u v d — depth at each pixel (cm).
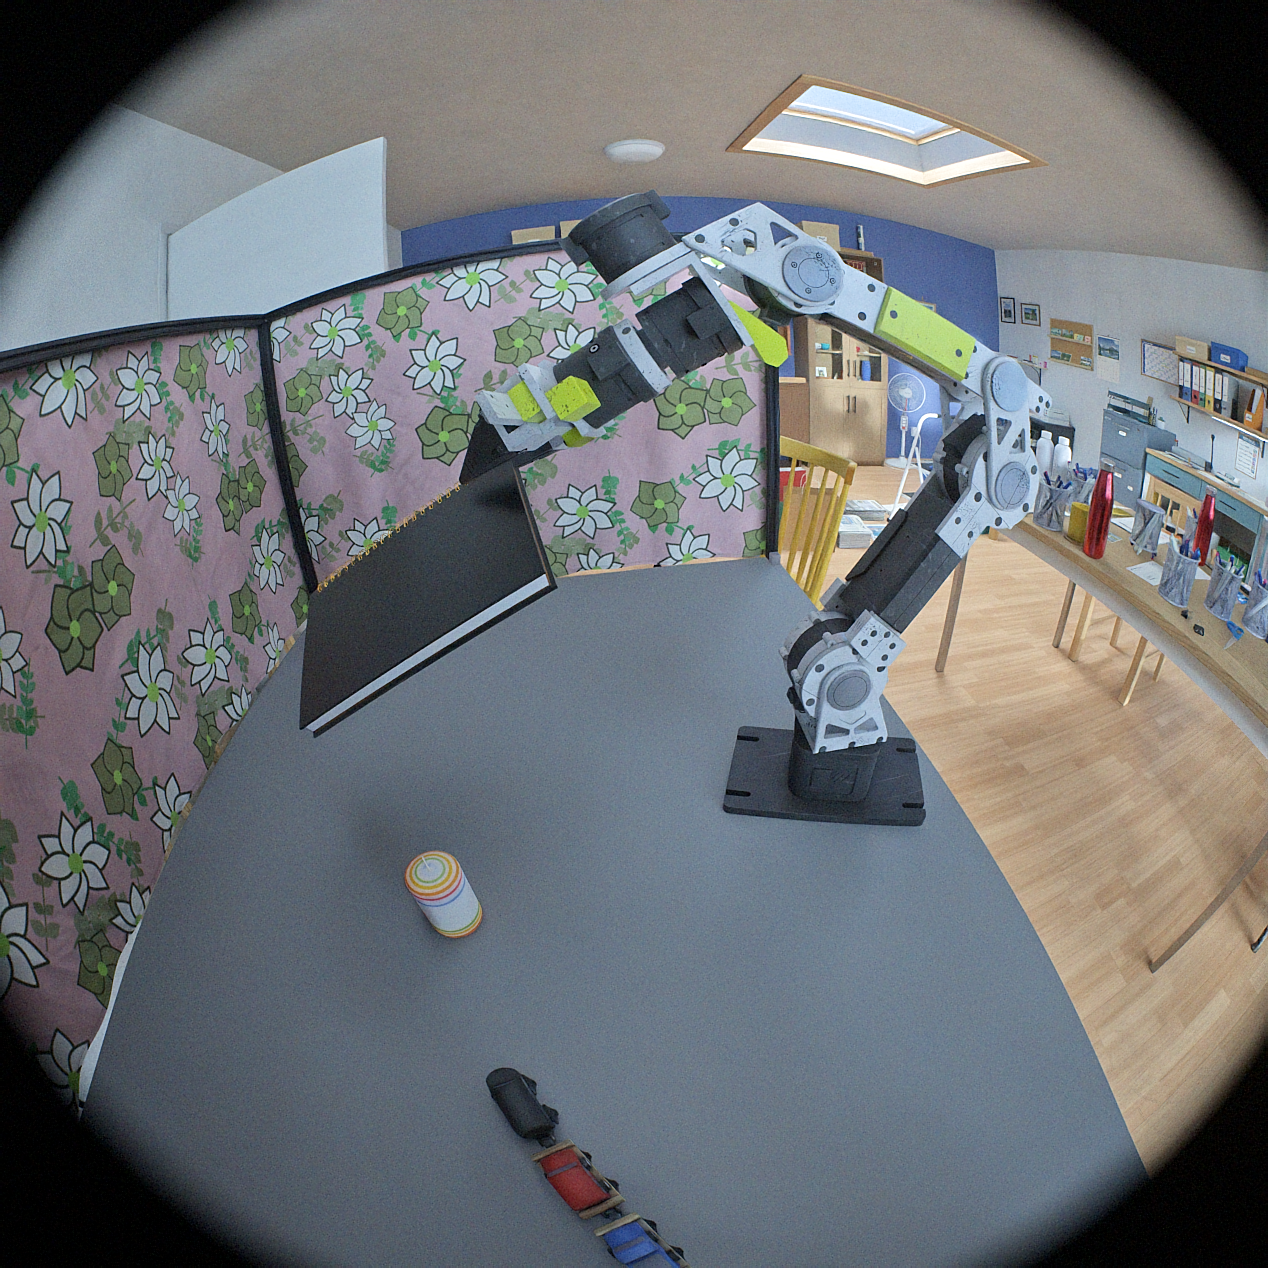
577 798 56.6
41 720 27.1
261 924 39.4
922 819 48.0
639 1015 35.0
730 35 101.8
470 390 88.1
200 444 60.3
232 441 71.3
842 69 116.7
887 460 488.3
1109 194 136.7
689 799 55.6
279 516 88.7
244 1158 16.1
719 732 64.5
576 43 107.2
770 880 45.7
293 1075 25.7
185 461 57.4
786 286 29.8
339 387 82.7
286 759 62.0
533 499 98.0
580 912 44.1
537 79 135.4
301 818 53.1
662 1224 18.3
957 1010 30.3
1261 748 48.7
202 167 90.1
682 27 97.6
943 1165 18.1
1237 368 145.8
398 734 66.8
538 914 44.0
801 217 379.9
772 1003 34.8
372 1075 27.9
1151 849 99.8
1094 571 102.4
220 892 41.7
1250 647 62.8
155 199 74.2
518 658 81.4
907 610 42.4
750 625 85.4
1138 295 228.3
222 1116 18.9
